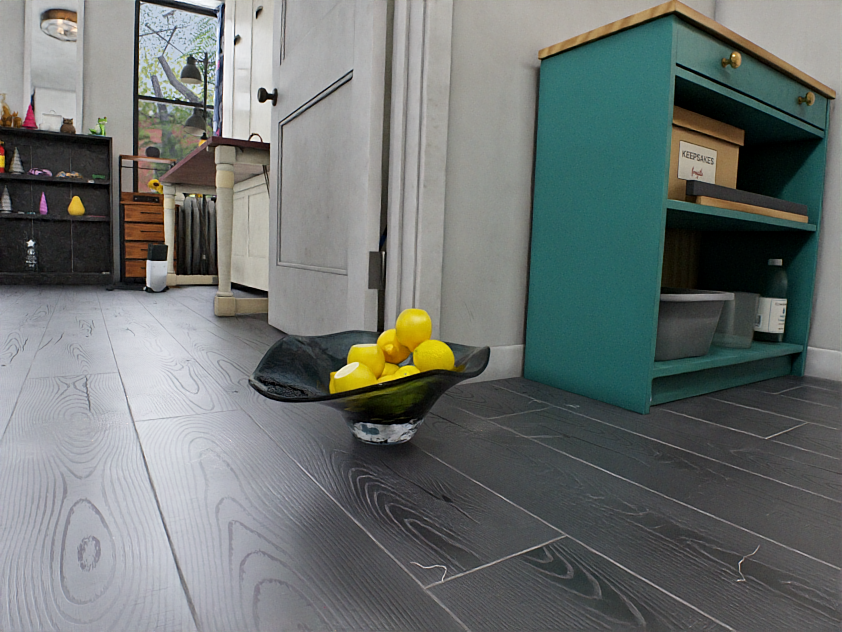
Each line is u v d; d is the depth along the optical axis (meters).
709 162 1.188
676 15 0.981
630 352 1.086
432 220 1.163
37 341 1.580
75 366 1.286
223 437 0.854
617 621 0.444
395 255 1.208
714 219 1.232
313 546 0.549
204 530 0.569
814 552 0.552
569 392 1.226
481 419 1.004
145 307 2.539
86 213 3.918
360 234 1.279
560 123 1.221
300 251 1.729
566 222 1.219
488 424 0.975
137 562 0.501
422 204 1.145
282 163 1.892
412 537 0.575
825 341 1.460
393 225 1.211
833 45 1.402
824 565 0.527
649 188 1.036
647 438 0.921
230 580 0.483
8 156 3.607
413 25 1.138
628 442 0.899
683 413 1.080
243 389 1.149
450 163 1.190
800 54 1.476
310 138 1.620
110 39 3.908
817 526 0.610
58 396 1.029
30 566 0.480
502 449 0.851
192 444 0.817
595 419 1.025
